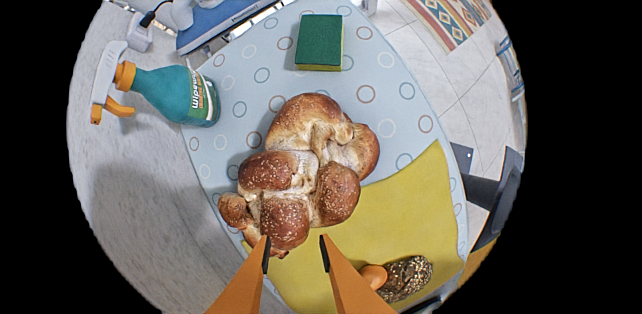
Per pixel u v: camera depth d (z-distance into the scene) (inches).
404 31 40.63
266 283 9.76
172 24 18.88
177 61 18.46
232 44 11.89
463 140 34.32
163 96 7.34
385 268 7.70
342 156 7.70
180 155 13.11
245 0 10.55
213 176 11.29
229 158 11.09
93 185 3.94
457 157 34.12
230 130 11.23
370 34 9.70
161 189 9.60
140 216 6.73
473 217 29.42
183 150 13.73
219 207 8.54
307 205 7.76
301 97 8.32
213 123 11.18
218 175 11.20
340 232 9.09
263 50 11.22
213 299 6.66
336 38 9.22
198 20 10.73
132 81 5.49
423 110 8.66
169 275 5.58
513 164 7.64
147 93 6.70
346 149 8.11
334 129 8.09
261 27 11.46
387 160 8.96
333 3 10.42
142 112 10.83
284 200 7.51
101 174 5.08
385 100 9.25
